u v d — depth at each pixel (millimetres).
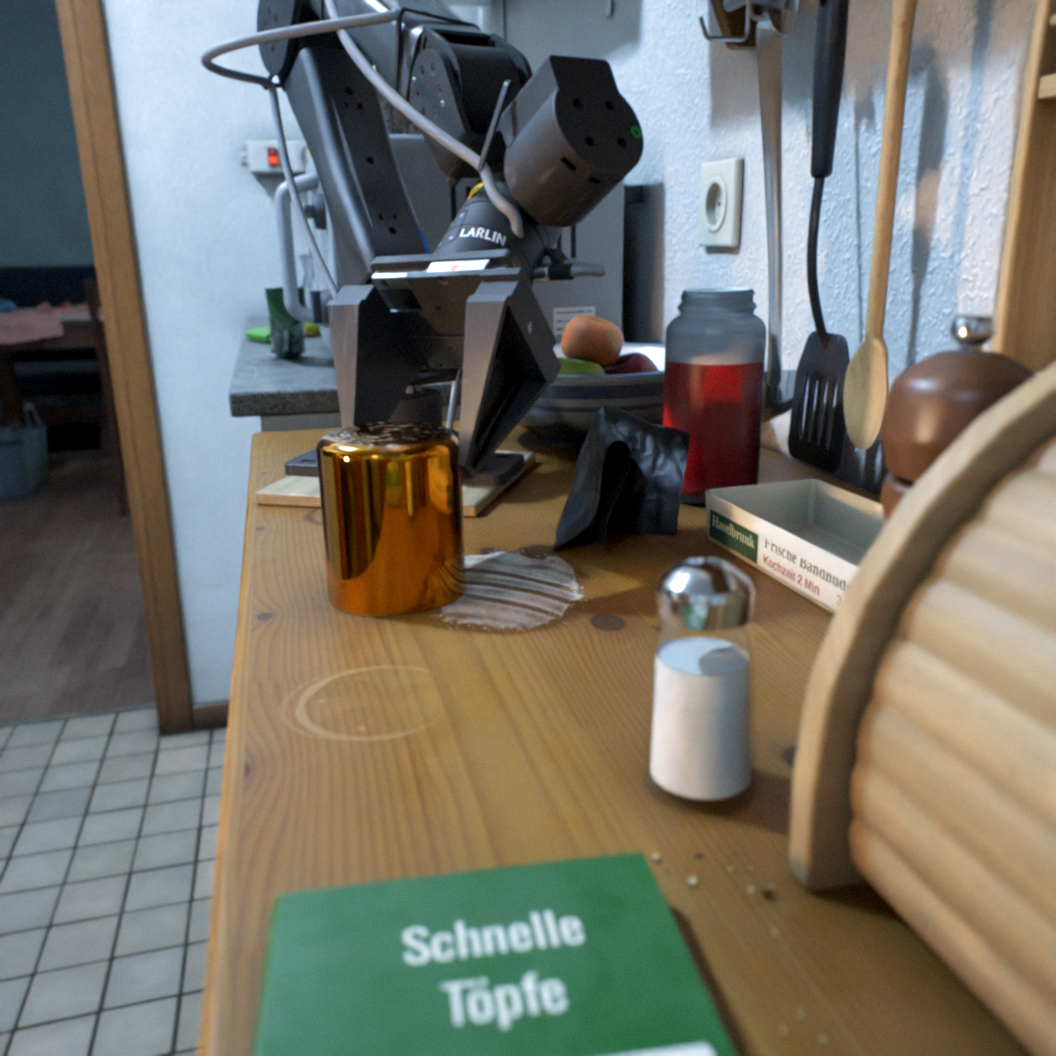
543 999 248
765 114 750
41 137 5076
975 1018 262
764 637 498
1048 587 248
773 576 577
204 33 1859
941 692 265
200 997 1440
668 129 1100
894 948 286
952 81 652
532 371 559
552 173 550
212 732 2193
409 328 608
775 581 576
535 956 262
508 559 623
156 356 1985
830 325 812
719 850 331
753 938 290
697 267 1052
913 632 282
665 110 1104
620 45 1222
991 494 282
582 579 585
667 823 345
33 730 2226
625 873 294
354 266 762
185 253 1948
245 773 384
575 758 388
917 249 698
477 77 613
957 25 644
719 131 980
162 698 2159
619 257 1131
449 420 914
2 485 4153
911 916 278
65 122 5083
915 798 270
